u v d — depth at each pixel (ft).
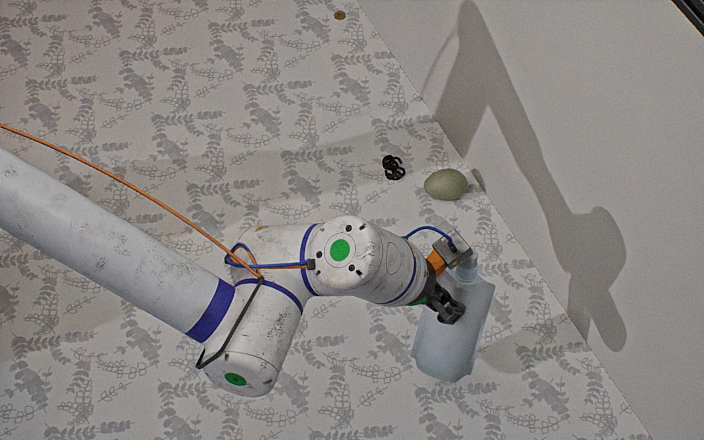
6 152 5.373
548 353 7.337
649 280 6.385
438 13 7.728
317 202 8.000
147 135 8.338
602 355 7.234
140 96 8.541
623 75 5.917
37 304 7.571
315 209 7.967
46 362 7.338
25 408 7.166
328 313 7.510
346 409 7.135
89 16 8.986
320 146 8.271
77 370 7.304
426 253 7.759
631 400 7.088
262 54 8.761
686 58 5.387
